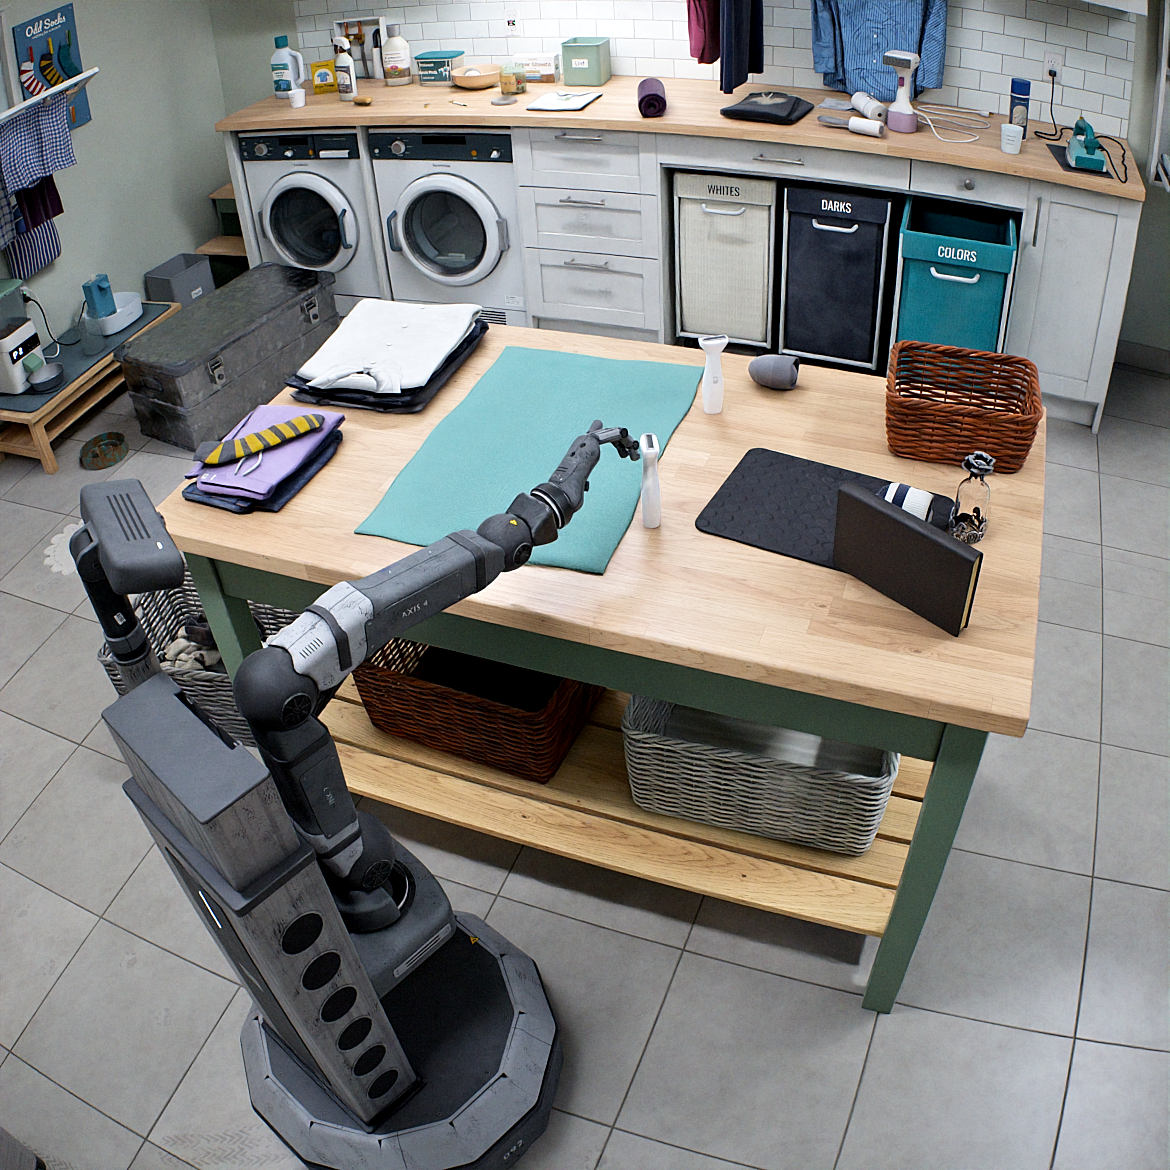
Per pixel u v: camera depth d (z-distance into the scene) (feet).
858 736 4.721
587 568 4.924
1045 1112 5.457
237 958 4.375
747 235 11.363
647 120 10.536
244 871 3.553
